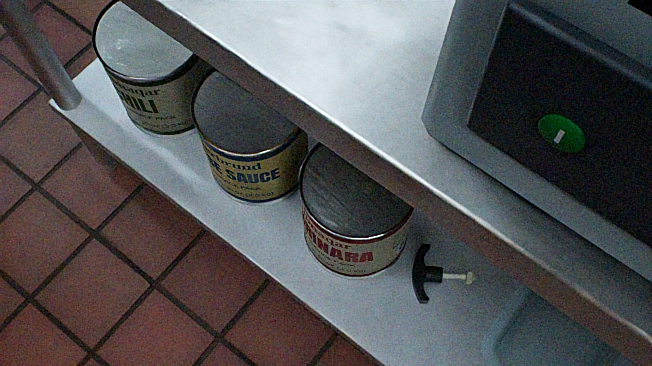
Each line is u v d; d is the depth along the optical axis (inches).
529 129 13.34
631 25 10.74
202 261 52.90
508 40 11.83
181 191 44.42
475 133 15.03
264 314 51.27
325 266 41.71
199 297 51.80
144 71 39.88
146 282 52.28
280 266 42.42
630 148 11.89
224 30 18.22
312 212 36.42
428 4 18.51
